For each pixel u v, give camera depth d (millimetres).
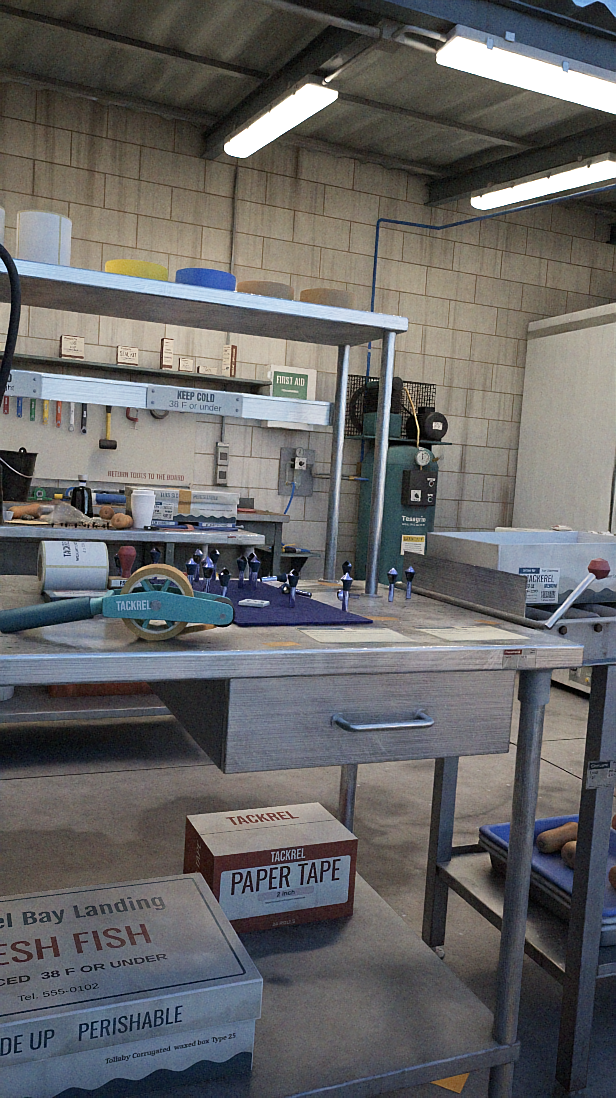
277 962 1558
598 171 4346
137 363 5206
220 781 3104
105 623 1223
